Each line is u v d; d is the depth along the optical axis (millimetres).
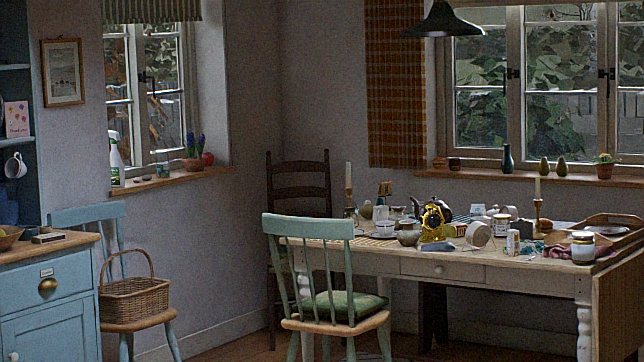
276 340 6323
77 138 5327
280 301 6478
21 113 4806
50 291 4613
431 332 6039
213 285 6211
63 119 5250
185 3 6090
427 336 6005
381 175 6343
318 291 6688
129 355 5460
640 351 5124
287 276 6778
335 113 6453
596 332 4430
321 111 6503
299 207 6681
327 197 6425
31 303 4534
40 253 4533
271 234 4885
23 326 4507
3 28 4853
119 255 5601
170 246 5905
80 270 4744
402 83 6083
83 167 5369
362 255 5037
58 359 4671
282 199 6698
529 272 4608
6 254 4428
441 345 6125
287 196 6432
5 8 4829
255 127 6446
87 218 5315
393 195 6318
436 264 4838
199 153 6073
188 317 6053
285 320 4973
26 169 4821
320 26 6429
